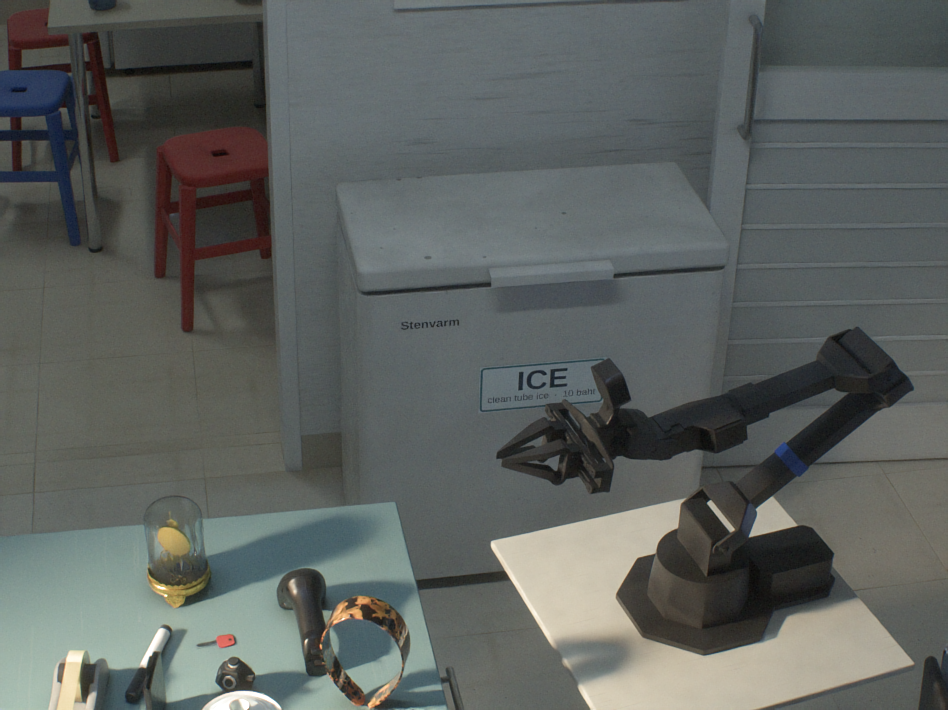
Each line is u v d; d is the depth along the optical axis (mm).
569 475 2031
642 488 3625
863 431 4062
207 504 3924
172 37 5969
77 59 4595
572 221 3388
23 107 4742
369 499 3510
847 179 3700
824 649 2202
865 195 3725
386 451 3449
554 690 3427
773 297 3851
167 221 4607
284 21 3433
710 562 2187
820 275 3829
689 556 2232
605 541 2388
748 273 3811
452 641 3546
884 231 3779
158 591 2253
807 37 3676
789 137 3633
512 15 3524
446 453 3479
